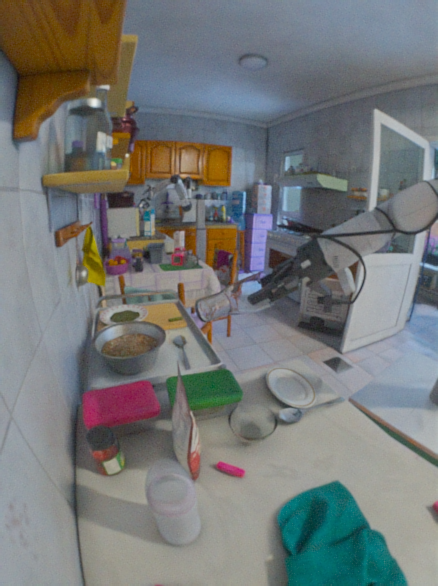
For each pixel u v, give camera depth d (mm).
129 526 297
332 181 2858
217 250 2485
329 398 612
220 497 367
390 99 2058
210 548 278
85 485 352
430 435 476
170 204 4146
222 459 445
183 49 1802
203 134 3933
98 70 259
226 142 4134
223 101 3252
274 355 2199
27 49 160
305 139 3486
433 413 543
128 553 253
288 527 300
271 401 606
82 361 724
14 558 107
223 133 4052
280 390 638
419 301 3642
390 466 400
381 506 322
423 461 1077
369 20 1066
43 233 441
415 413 555
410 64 1464
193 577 231
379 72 1794
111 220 2192
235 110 3636
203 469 421
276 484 392
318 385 663
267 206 4534
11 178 267
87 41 183
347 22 1166
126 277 1668
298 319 2670
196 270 1854
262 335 2530
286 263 495
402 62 1481
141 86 2592
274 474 413
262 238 4588
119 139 1203
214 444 479
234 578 233
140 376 709
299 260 443
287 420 541
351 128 2677
